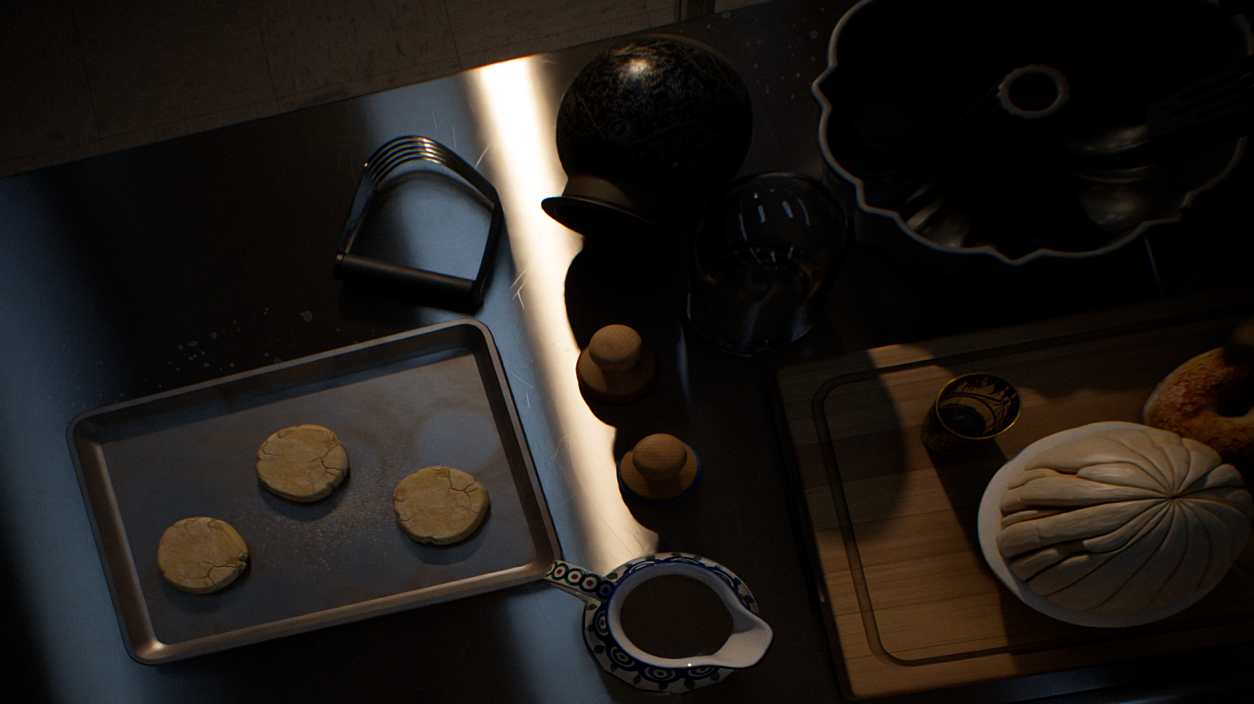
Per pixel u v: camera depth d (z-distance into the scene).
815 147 0.794
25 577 0.847
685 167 0.703
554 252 0.812
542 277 0.812
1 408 0.857
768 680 0.777
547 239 0.814
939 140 0.756
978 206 0.758
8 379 0.858
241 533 0.827
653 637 0.781
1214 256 0.758
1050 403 0.724
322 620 0.803
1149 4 0.705
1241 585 0.704
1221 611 0.704
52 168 0.863
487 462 0.808
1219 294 0.715
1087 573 0.621
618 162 0.704
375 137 0.833
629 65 0.683
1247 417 0.684
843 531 0.737
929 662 0.726
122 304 0.850
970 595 0.723
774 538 0.782
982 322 0.774
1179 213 0.670
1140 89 0.748
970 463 0.728
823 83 0.698
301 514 0.822
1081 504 0.613
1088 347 0.723
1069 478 0.618
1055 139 0.716
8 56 1.881
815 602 0.776
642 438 0.797
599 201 0.719
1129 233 0.675
